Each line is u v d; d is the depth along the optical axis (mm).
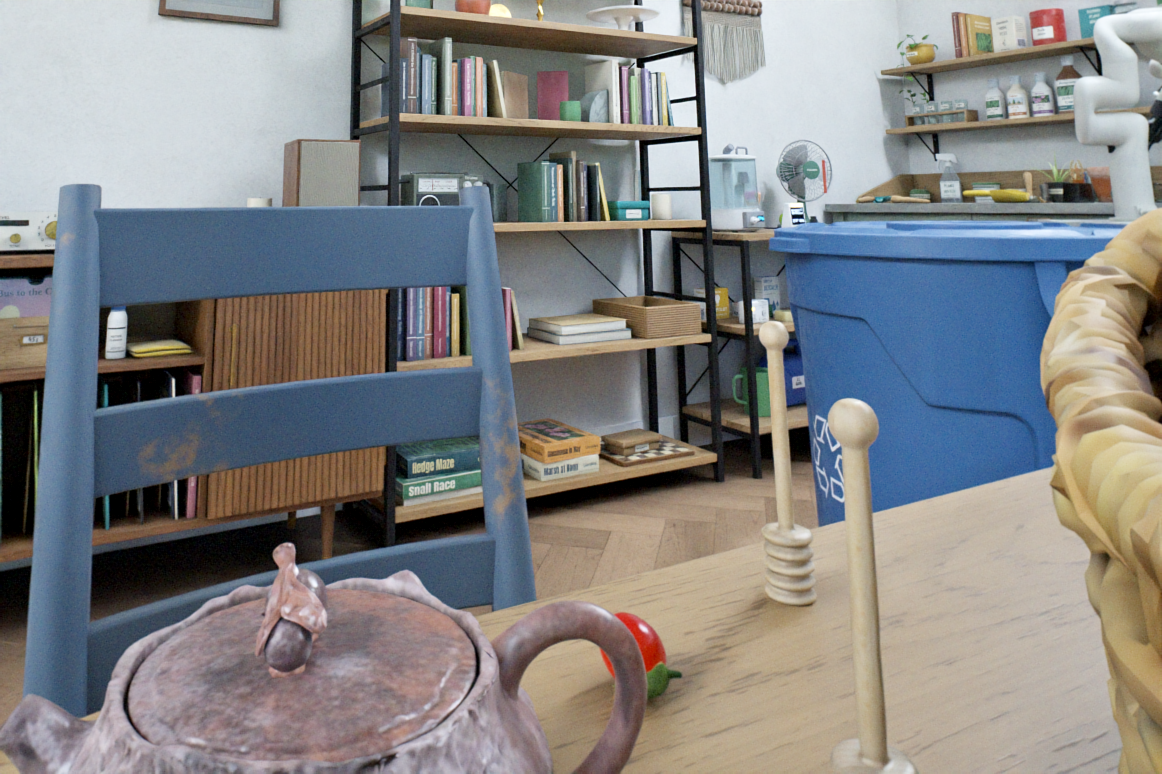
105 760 182
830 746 261
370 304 2266
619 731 215
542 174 2761
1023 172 3632
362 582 253
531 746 202
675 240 3321
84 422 570
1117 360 219
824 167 3464
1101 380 208
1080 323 244
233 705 189
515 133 2960
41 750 195
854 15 4093
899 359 1425
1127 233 293
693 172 3480
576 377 3082
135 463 593
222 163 2611
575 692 290
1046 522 441
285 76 2743
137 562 2238
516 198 3075
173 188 2534
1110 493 162
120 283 625
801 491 2757
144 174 2502
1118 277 268
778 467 367
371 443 687
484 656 210
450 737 183
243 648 211
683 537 2384
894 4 4248
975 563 392
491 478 702
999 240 1350
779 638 326
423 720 186
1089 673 300
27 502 2133
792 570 353
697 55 3086
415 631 221
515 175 3087
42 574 535
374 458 2210
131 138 2500
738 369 3438
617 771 213
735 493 2741
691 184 3466
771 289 3385
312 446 666
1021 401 1328
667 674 285
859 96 4024
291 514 2469
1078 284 268
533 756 200
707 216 2990
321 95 2790
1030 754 257
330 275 718
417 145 2924
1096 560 196
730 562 394
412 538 2388
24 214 2009
